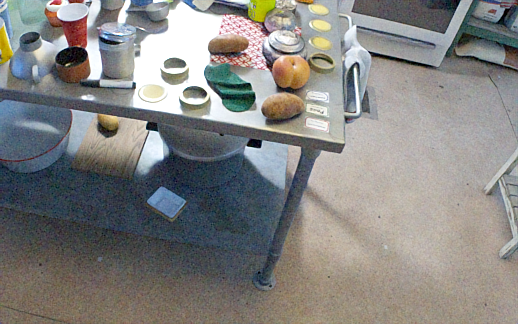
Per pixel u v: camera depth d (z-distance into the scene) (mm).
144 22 1187
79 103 979
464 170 2237
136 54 1093
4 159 1460
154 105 986
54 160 1605
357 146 2241
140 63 1073
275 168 1751
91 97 979
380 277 1783
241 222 1575
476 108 2595
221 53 1119
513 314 1726
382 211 2000
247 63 1119
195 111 989
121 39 953
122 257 1699
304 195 2003
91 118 1798
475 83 2768
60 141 1543
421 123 2424
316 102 1059
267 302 1660
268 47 1104
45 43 1011
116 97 988
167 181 1646
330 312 1662
